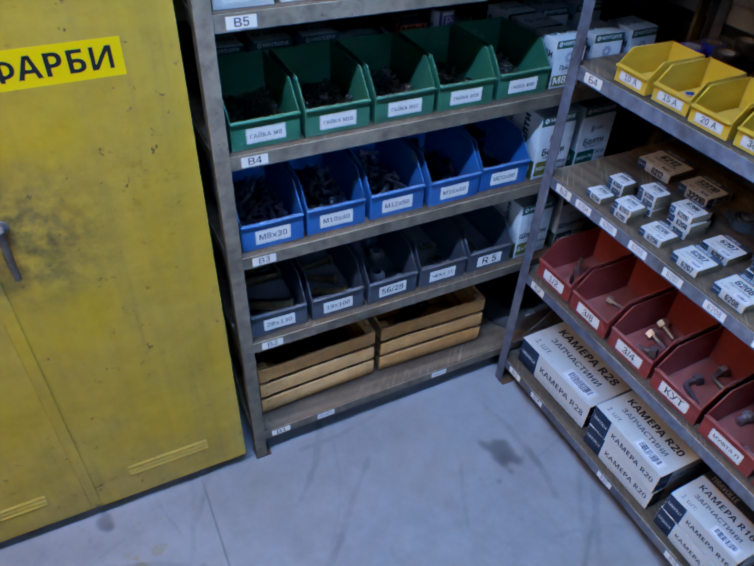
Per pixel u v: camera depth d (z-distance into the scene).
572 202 1.731
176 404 1.737
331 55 1.586
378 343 2.131
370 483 2.005
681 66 1.411
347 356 2.069
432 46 1.709
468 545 1.860
